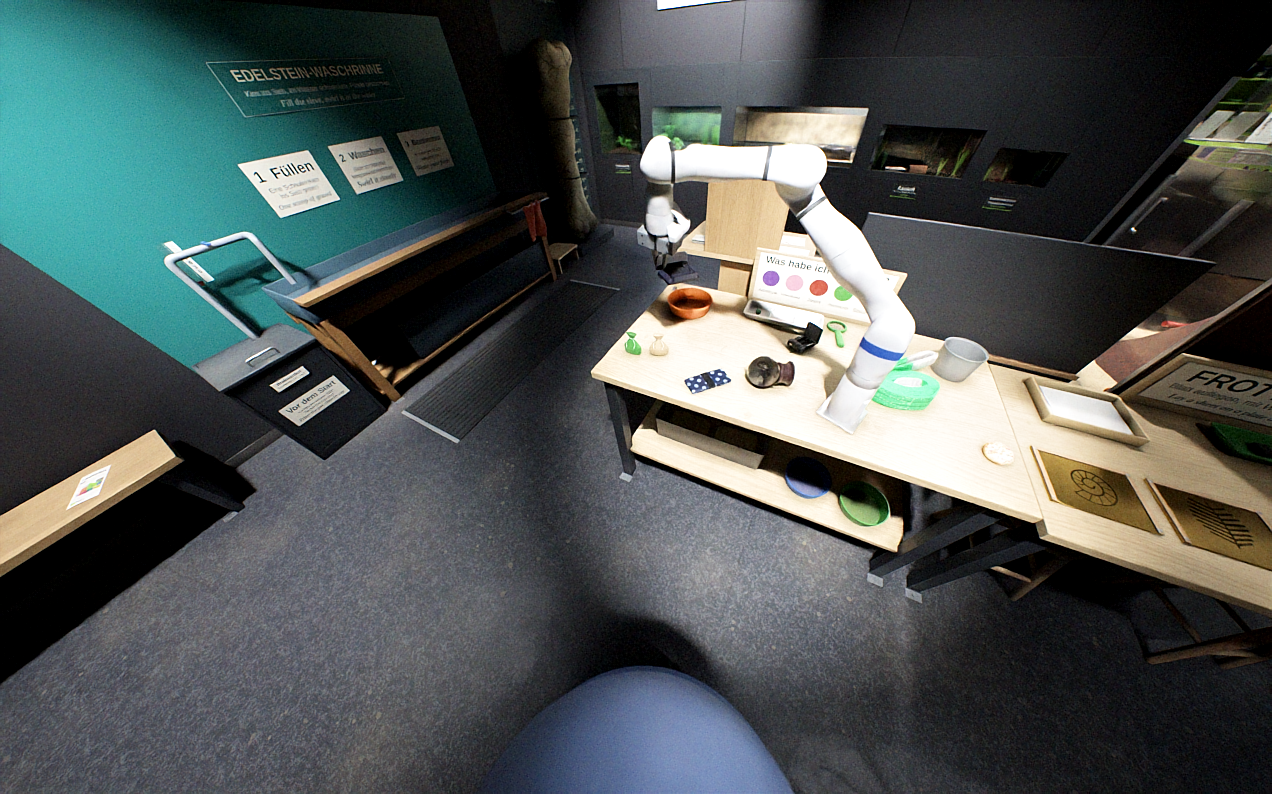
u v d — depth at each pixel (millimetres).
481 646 1142
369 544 1417
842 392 839
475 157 2461
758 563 1311
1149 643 1022
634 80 2957
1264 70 4844
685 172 659
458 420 1924
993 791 828
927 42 2032
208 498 1429
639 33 2684
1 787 878
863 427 884
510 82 2504
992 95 2060
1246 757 822
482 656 1120
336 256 1843
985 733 911
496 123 2529
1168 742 858
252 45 1336
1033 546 775
